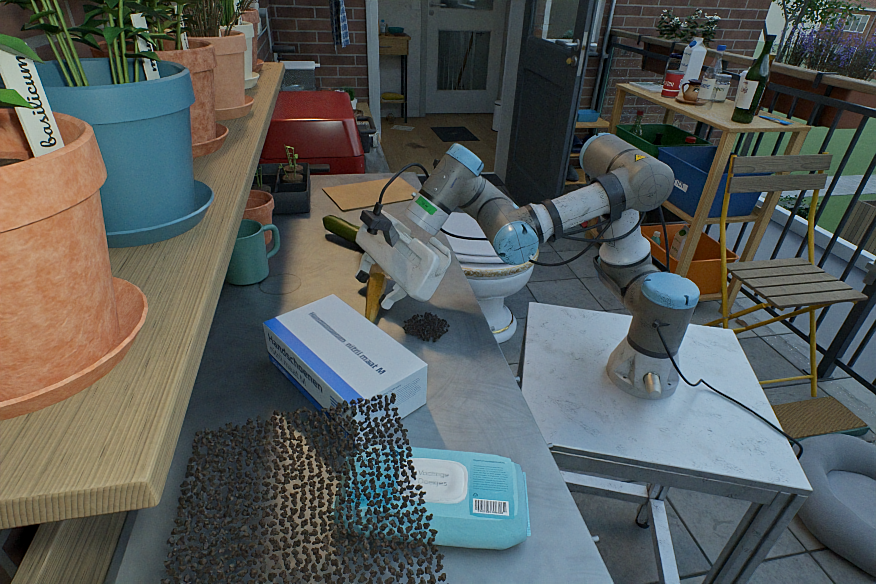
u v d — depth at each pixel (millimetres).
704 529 1445
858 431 1754
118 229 372
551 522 505
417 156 4240
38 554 370
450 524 464
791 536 1437
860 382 1867
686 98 2178
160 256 366
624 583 1306
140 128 339
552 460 570
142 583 441
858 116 1954
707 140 2537
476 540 463
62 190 208
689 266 2177
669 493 1542
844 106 1845
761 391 928
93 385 254
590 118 3380
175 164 375
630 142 2495
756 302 2307
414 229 1065
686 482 794
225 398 632
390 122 5075
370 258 849
